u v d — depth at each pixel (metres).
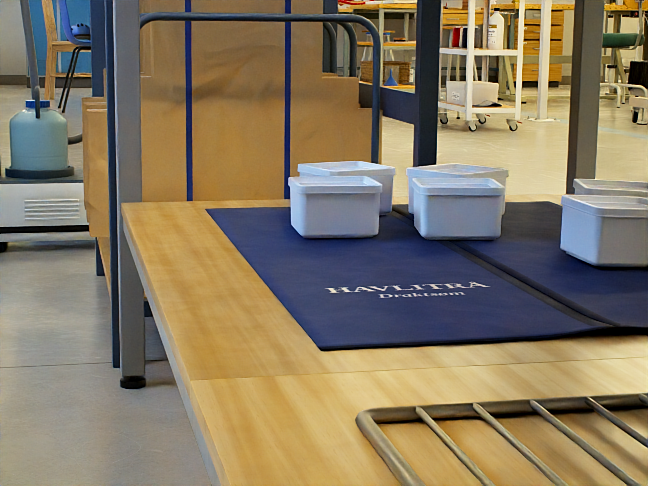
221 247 1.611
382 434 0.849
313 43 2.467
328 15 2.381
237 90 2.451
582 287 1.374
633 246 1.467
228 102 2.452
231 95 2.451
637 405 0.947
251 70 2.450
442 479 0.797
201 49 2.422
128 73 1.967
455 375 1.034
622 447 0.861
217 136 2.459
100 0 2.858
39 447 1.775
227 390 0.985
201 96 2.438
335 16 2.384
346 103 2.504
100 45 2.876
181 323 1.202
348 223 1.658
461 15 11.595
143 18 2.307
